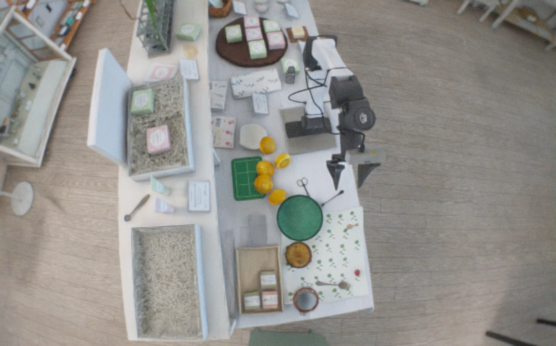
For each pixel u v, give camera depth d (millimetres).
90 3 2341
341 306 963
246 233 1035
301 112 1147
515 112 1992
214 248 832
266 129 1141
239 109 1165
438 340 1532
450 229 1732
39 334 1523
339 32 2157
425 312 1590
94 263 1680
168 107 901
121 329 1569
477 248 1690
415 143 1896
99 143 701
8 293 1590
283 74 1211
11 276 1628
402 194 1800
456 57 2127
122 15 2255
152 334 716
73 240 1718
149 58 1016
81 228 1741
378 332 1568
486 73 2095
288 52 1244
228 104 1172
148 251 795
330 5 2248
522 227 1718
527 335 1480
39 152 1767
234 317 955
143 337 699
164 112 893
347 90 608
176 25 1060
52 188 1816
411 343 1538
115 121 814
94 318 1581
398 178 1828
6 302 1569
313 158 1109
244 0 1344
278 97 1180
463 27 2246
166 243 812
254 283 982
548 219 1727
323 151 1116
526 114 1992
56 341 1518
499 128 1943
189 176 889
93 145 683
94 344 1532
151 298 761
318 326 1589
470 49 2165
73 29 2104
